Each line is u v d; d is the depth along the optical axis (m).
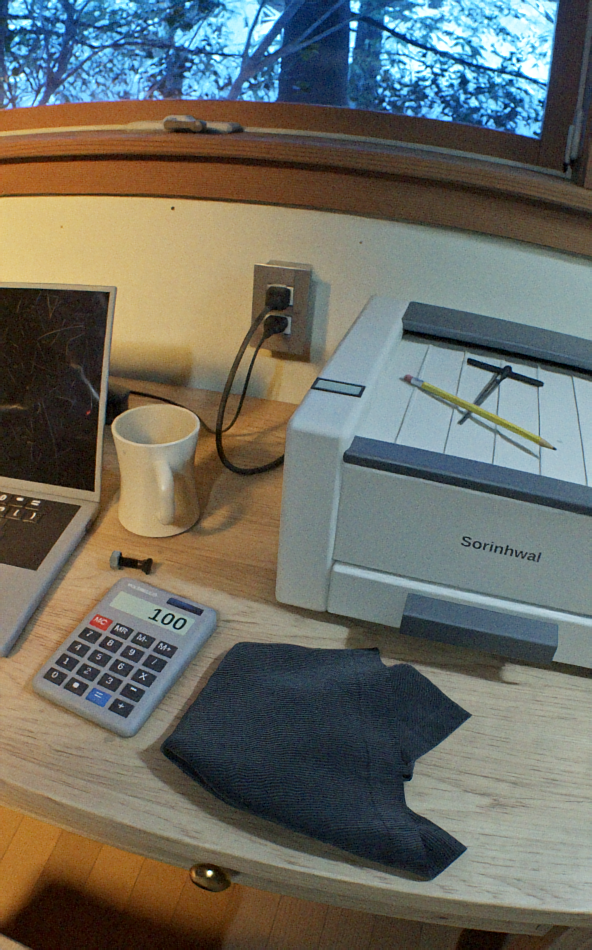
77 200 0.876
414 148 0.818
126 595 0.625
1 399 0.714
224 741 0.501
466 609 0.594
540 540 0.553
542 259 0.810
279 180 0.804
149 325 0.971
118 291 0.948
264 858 0.455
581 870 0.456
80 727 0.526
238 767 0.478
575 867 0.458
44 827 1.187
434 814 0.494
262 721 0.519
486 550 0.571
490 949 1.069
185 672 0.586
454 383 0.698
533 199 0.755
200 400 0.971
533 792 0.513
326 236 0.852
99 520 0.739
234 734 0.508
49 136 0.824
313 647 0.623
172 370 1.006
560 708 0.585
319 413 0.560
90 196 0.870
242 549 0.722
